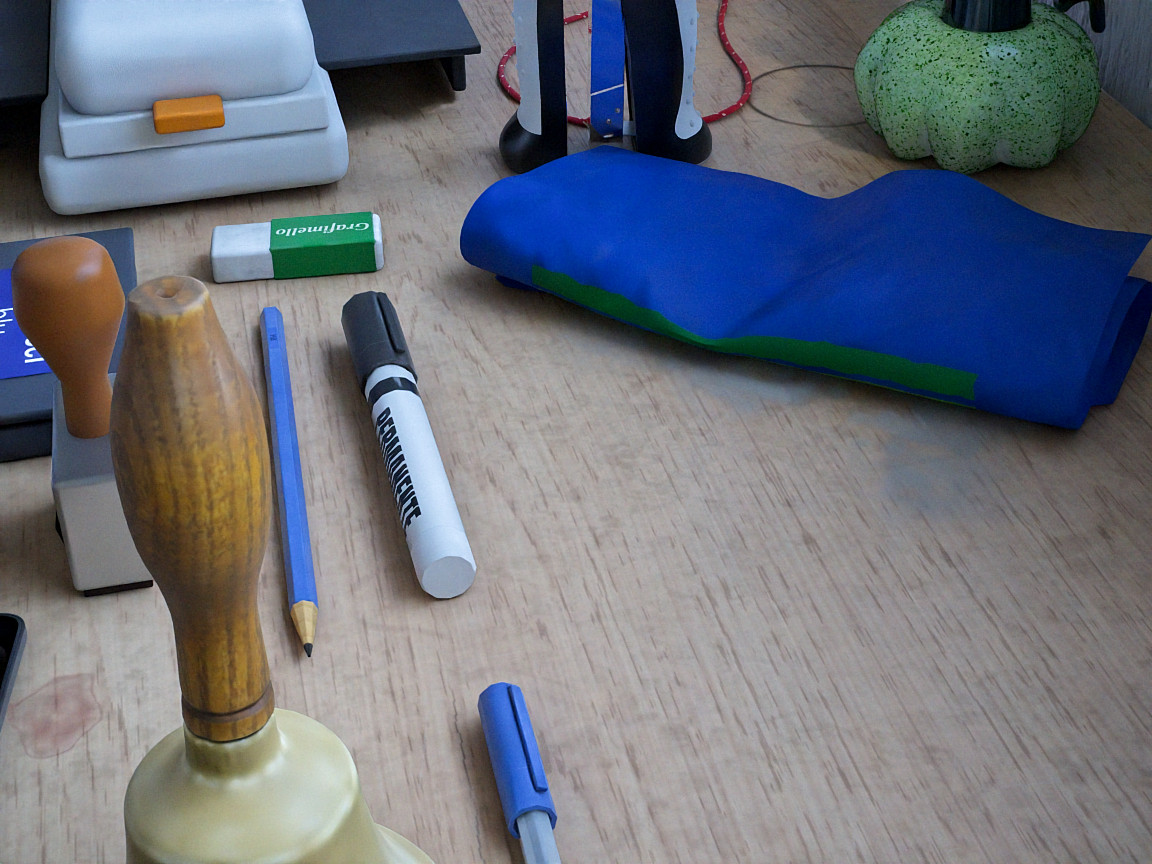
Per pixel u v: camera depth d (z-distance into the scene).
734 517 0.498
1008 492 0.505
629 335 0.577
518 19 0.649
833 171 0.676
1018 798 0.408
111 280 0.449
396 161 0.691
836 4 0.818
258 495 0.300
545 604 0.469
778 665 0.447
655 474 0.516
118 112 0.632
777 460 0.520
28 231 0.650
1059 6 0.671
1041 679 0.441
